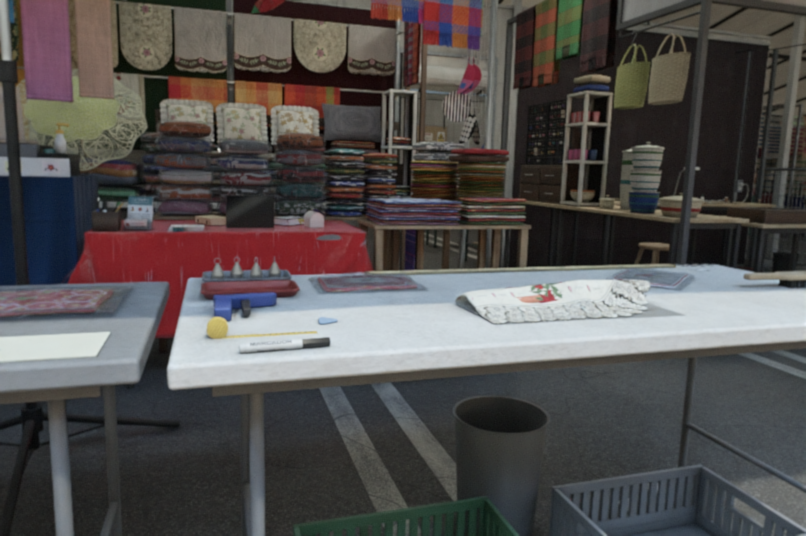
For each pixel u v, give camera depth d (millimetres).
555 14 4854
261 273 1467
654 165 4039
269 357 902
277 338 1000
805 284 1601
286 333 1030
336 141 5022
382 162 3523
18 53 4413
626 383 3029
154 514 1789
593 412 2648
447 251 4114
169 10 4681
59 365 850
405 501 1897
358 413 2566
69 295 1226
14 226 1846
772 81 6675
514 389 2902
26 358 856
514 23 5842
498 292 1265
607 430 2466
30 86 2943
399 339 1015
